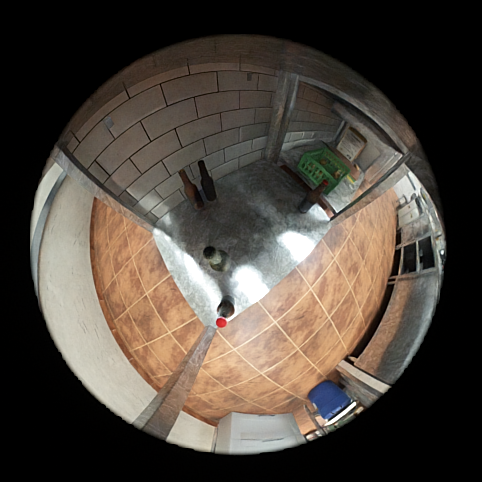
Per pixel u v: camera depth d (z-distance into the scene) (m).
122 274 0.700
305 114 0.435
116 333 0.517
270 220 0.558
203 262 0.507
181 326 0.628
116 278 0.686
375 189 0.217
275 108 0.319
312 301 0.670
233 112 0.318
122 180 0.278
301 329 0.620
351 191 0.665
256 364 0.554
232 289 0.480
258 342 0.606
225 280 0.489
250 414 0.318
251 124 0.425
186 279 0.487
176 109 0.196
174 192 0.548
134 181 0.330
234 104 0.278
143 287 0.686
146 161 0.302
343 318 0.612
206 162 0.514
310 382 0.443
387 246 0.768
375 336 0.354
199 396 0.421
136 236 0.785
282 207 0.578
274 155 0.704
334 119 0.523
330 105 0.329
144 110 0.127
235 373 0.530
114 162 0.197
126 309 0.623
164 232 0.543
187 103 0.194
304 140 0.741
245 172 0.639
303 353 0.561
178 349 0.574
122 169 0.245
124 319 0.595
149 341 0.568
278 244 0.528
